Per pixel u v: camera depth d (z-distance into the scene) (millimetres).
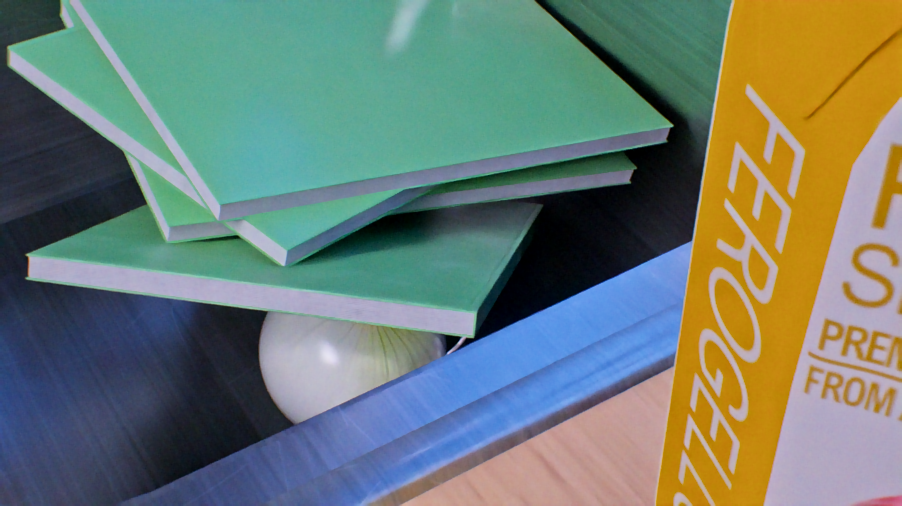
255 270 495
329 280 489
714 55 584
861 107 182
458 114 583
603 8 644
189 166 518
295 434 359
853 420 214
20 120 673
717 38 579
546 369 375
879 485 220
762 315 220
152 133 539
